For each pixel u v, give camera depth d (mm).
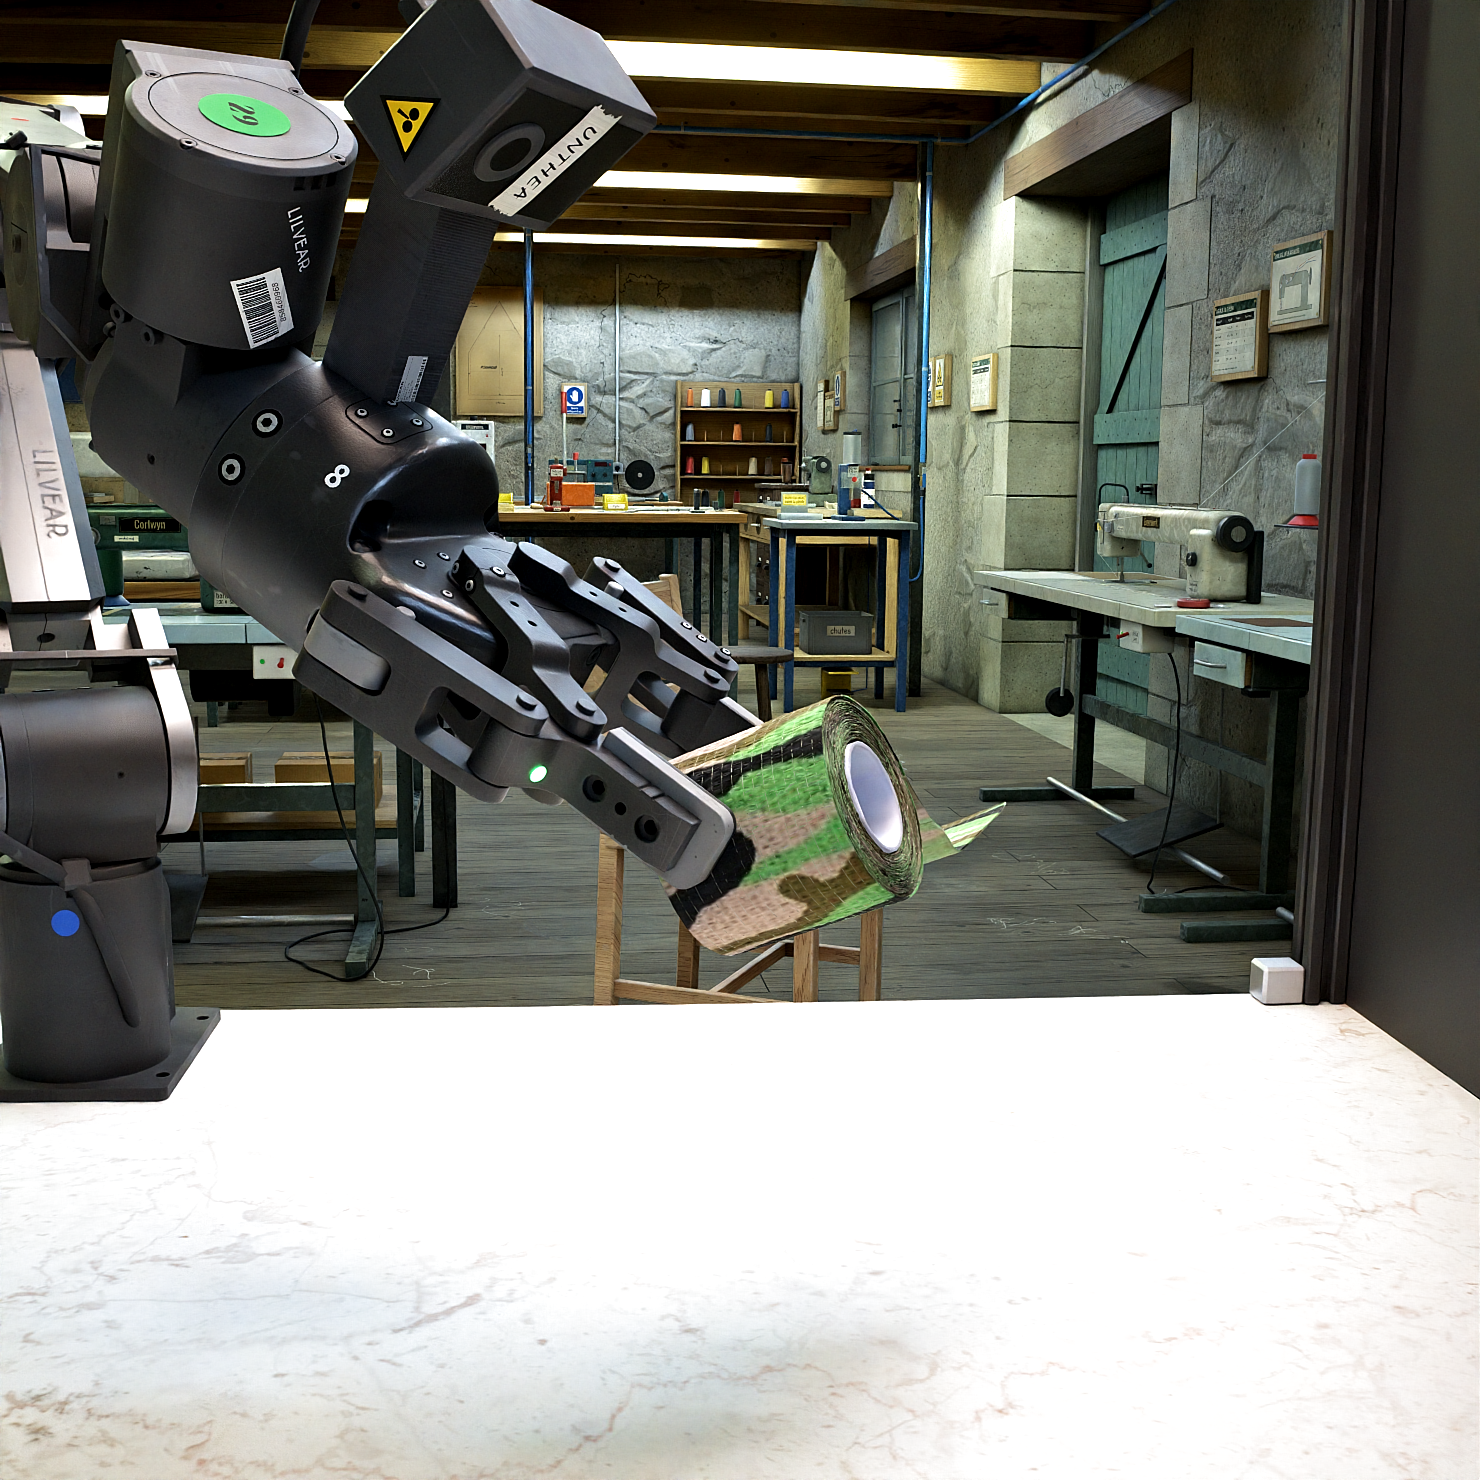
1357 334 725
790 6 6202
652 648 456
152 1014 658
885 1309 486
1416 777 706
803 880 397
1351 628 750
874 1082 670
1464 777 666
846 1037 723
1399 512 720
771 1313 483
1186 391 5534
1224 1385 444
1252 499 5061
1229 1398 438
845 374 11058
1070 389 7528
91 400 461
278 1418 424
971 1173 582
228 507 433
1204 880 4553
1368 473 735
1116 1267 513
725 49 6789
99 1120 618
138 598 4054
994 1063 693
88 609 674
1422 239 696
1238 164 5108
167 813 654
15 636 668
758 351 12750
